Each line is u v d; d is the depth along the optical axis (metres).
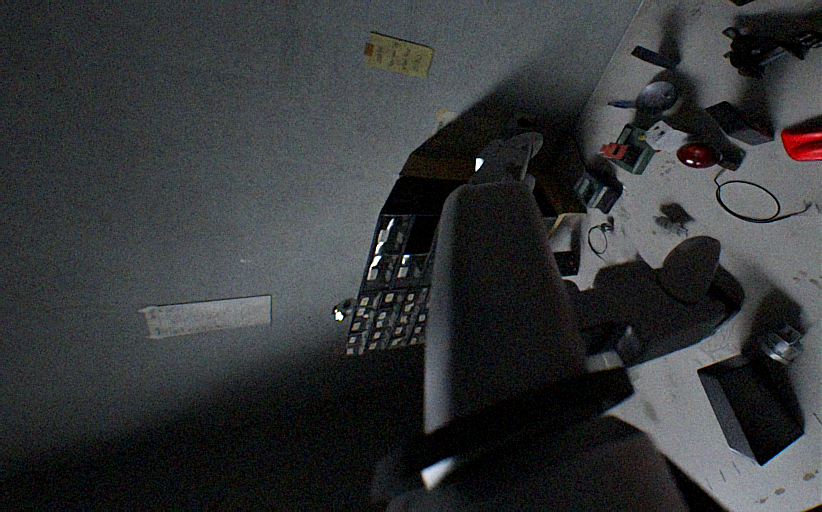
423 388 1.362
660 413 0.361
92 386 0.774
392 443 1.148
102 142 0.513
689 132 0.422
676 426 0.339
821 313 0.256
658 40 0.589
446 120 0.709
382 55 0.586
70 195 0.538
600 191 0.568
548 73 0.736
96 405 0.811
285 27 0.513
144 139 0.530
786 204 0.304
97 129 0.501
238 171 0.613
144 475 0.925
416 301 0.639
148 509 0.867
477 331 0.052
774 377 0.272
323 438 1.112
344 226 0.773
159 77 0.492
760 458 0.214
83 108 0.481
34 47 0.429
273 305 0.834
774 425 0.238
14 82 0.440
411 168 0.636
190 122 0.540
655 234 0.450
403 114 0.667
